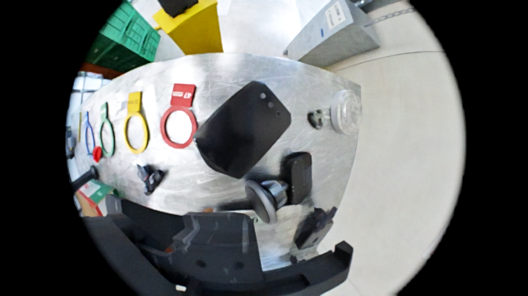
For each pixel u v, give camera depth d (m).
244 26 0.809
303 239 0.233
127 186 0.124
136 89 0.104
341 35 0.277
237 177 0.143
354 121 0.185
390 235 0.190
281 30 0.896
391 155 0.282
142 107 0.115
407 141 0.213
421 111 0.142
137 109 0.108
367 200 0.367
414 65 0.114
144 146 0.124
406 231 0.126
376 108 0.341
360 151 0.439
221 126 0.126
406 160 0.214
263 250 0.216
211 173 0.166
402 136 0.234
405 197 0.190
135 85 0.101
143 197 0.139
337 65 0.513
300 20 0.898
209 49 0.225
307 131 0.189
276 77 0.158
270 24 0.854
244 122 0.131
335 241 0.490
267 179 0.191
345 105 0.175
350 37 0.267
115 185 0.110
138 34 0.276
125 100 0.099
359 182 0.430
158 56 0.659
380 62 0.261
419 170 0.153
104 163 0.092
